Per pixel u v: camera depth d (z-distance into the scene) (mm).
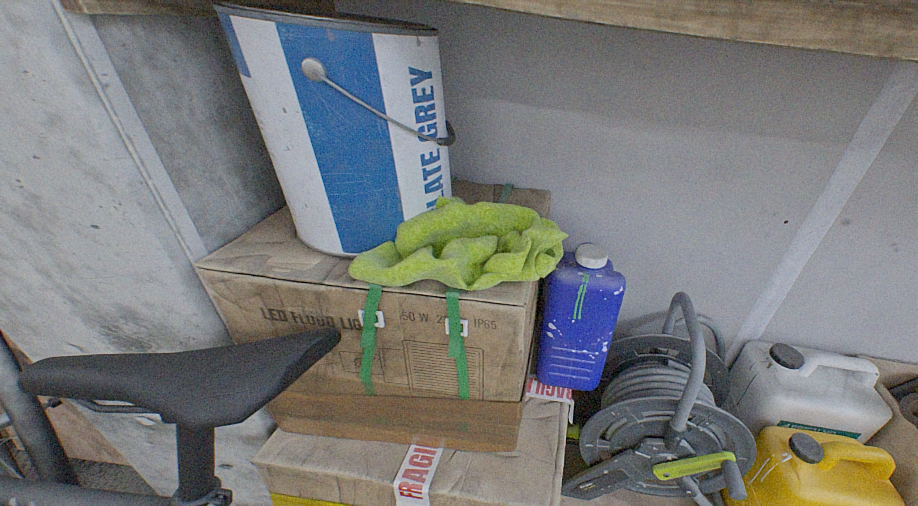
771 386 712
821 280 732
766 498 657
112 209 356
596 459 712
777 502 632
